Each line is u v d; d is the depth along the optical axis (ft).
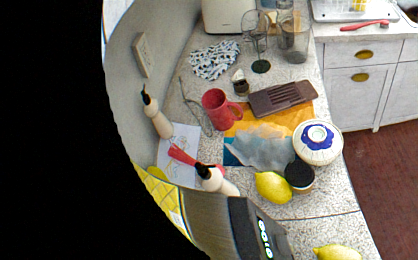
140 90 1.114
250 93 2.052
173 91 1.749
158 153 1.066
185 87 1.869
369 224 3.381
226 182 1.092
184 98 1.705
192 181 1.084
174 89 1.776
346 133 5.261
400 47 3.986
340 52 3.612
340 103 4.331
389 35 3.662
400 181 4.361
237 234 0.439
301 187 1.213
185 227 0.285
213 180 0.927
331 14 3.795
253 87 2.205
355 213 1.362
